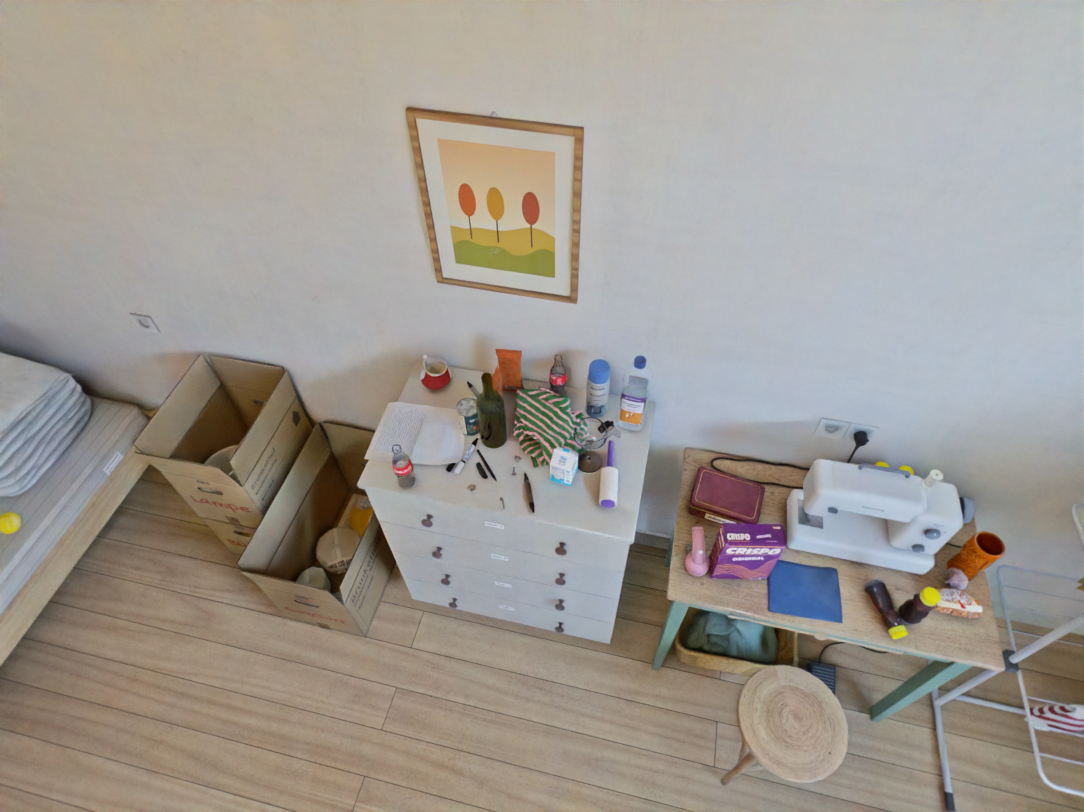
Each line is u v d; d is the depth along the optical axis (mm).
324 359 2253
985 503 2044
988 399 1717
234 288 2069
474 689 2373
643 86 1298
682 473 2078
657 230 1547
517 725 2297
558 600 2159
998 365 1625
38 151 1806
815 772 1800
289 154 1620
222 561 2691
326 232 1794
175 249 1990
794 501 1922
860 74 1193
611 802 2150
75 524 2445
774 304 1637
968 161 1268
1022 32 1091
